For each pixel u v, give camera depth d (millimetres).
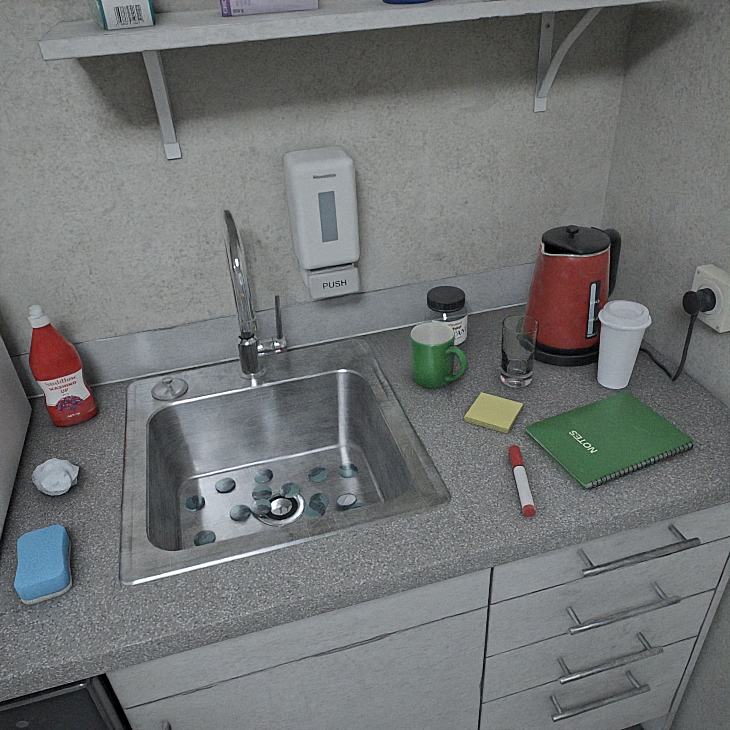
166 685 906
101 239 1118
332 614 922
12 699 793
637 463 978
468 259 1336
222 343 1277
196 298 1221
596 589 1074
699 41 1029
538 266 1190
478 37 1110
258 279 1235
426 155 1195
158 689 906
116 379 1256
